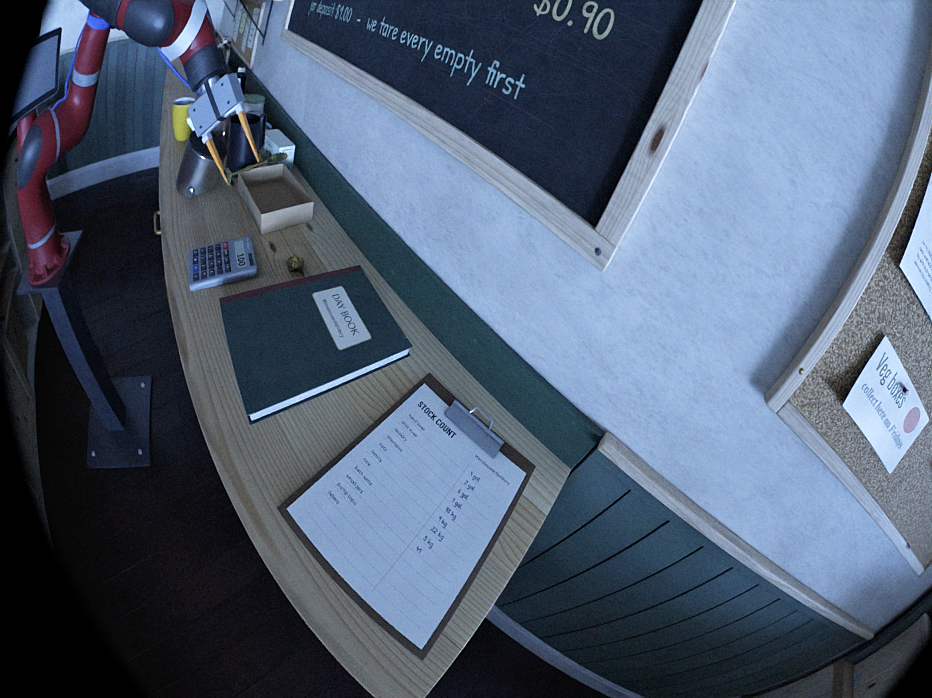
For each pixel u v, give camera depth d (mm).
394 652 205
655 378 415
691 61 289
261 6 859
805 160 259
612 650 593
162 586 297
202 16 299
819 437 276
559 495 539
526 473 464
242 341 357
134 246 996
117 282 802
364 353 468
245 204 574
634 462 435
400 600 253
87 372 336
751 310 330
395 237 603
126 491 389
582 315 454
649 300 399
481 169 460
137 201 1163
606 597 547
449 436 454
